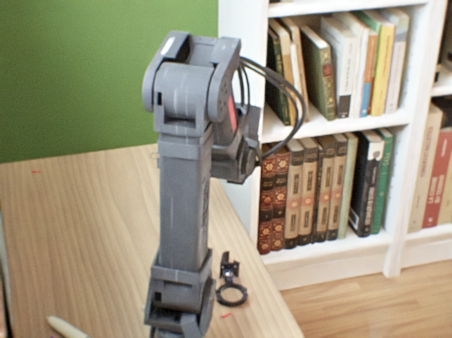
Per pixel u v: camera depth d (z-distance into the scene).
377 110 1.780
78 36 1.754
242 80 0.994
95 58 1.792
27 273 1.174
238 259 1.212
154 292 0.972
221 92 0.855
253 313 1.107
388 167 1.886
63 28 1.735
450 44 1.837
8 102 1.785
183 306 0.971
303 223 1.901
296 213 1.873
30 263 1.194
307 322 1.881
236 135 1.033
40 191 1.366
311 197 1.868
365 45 1.685
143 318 1.094
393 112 1.804
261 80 1.623
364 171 1.881
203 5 1.803
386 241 1.971
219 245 1.242
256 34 1.578
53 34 1.735
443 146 1.886
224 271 1.154
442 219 2.015
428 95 1.768
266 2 1.536
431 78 1.747
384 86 1.752
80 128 1.871
